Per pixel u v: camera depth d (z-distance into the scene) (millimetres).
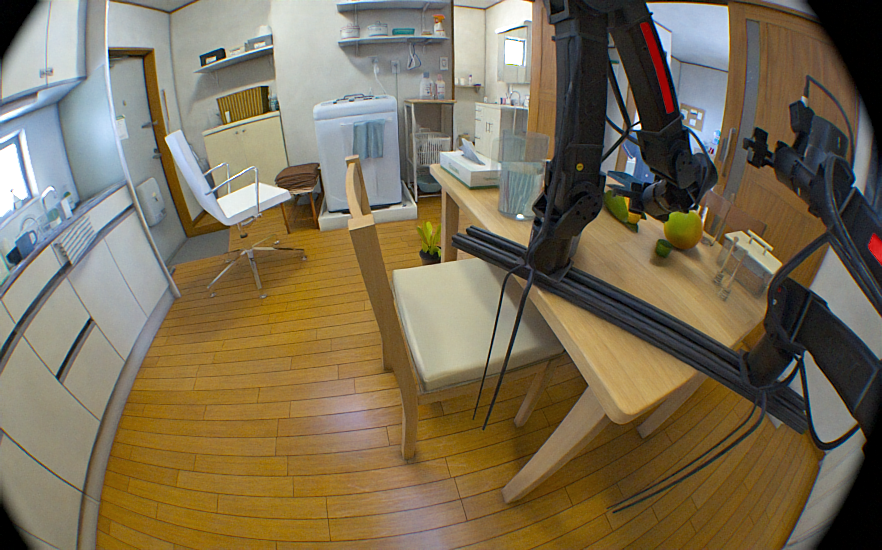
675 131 253
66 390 473
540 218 372
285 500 682
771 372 162
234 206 1344
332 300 1460
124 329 941
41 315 410
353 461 816
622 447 770
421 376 602
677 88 3193
